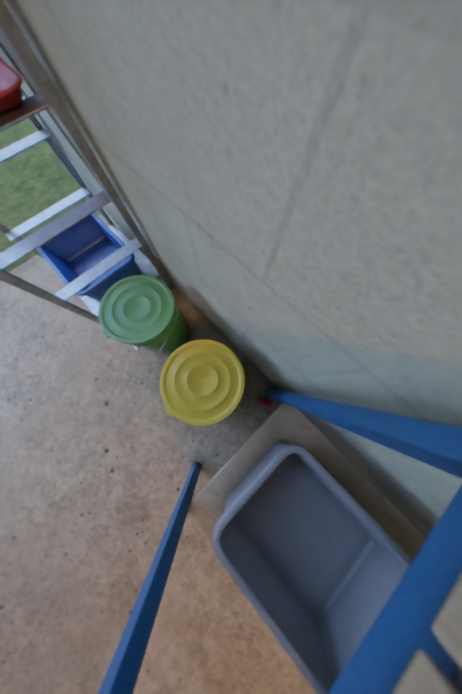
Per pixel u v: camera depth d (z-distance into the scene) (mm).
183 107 155
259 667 571
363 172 100
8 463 731
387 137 85
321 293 188
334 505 496
